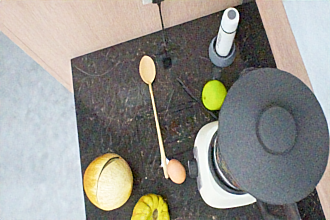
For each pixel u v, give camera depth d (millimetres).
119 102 719
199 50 739
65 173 1590
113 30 709
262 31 654
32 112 1706
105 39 734
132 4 640
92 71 749
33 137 1664
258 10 660
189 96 707
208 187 537
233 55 703
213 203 557
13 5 542
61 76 842
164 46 751
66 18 619
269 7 612
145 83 727
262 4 616
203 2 713
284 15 604
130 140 690
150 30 758
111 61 752
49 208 1545
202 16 770
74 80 746
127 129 698
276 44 588
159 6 631
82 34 687
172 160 634
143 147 683
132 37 763
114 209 650
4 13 554
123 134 696
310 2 1746
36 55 714
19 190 1586
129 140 690
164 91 717
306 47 1669
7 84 1772
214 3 731
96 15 639
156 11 690
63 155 1618
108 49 762
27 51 688
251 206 626
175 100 708
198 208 635
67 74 842
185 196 644
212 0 716
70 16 617
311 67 1634
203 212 632
